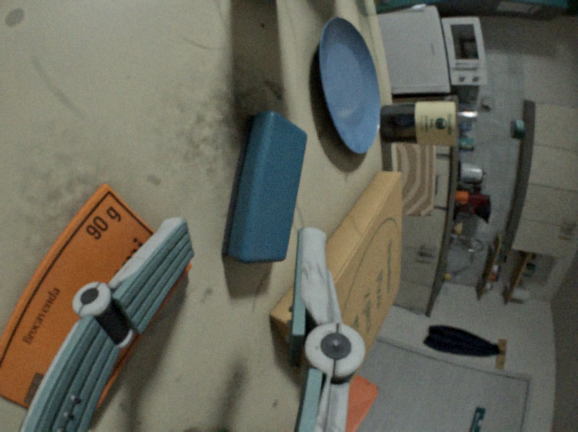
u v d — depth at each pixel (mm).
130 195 115
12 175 61
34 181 71
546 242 1157
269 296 224
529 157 1103
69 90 76
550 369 911
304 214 249
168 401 141
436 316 1967
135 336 113
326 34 213
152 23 98
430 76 1098
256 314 212
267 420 259
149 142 119
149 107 114
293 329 63
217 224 166
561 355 878
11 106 52
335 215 304
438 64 1028
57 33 58
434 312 2017
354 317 307
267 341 232
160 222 132
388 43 1139
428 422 1132
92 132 92
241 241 156
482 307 1829
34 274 70
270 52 176
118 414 106
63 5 53
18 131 59
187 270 139
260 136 156
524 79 997
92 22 71
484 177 1560
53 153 77
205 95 141
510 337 1406
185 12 111
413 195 806
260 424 247
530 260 1516
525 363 1117
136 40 95
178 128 131
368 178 382
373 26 352
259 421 244
